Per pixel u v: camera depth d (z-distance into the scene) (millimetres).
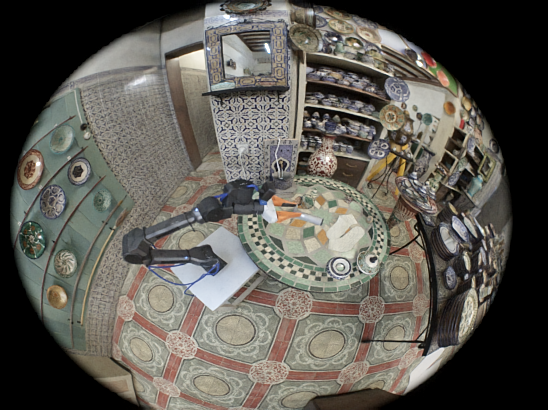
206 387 371
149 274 1041
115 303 756
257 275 1075
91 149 529
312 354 612
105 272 758
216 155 2485
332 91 979
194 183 1907
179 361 532
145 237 307
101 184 726
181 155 1811
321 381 405
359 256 509
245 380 466
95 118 427
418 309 635
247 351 661
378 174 2055
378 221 697
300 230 682
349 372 415
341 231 661
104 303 629
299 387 389
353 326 721
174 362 514
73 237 481
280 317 844
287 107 658
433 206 443
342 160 1339
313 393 312
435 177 1134
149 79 676
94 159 592
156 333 678
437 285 282
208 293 549
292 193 802
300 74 679
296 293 964
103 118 505
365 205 783
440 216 462
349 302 865
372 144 1066
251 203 409
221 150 958
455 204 1241
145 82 663
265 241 649
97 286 626
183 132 1606
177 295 940
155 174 1398
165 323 759
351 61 438
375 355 469
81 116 279
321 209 768
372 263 461
